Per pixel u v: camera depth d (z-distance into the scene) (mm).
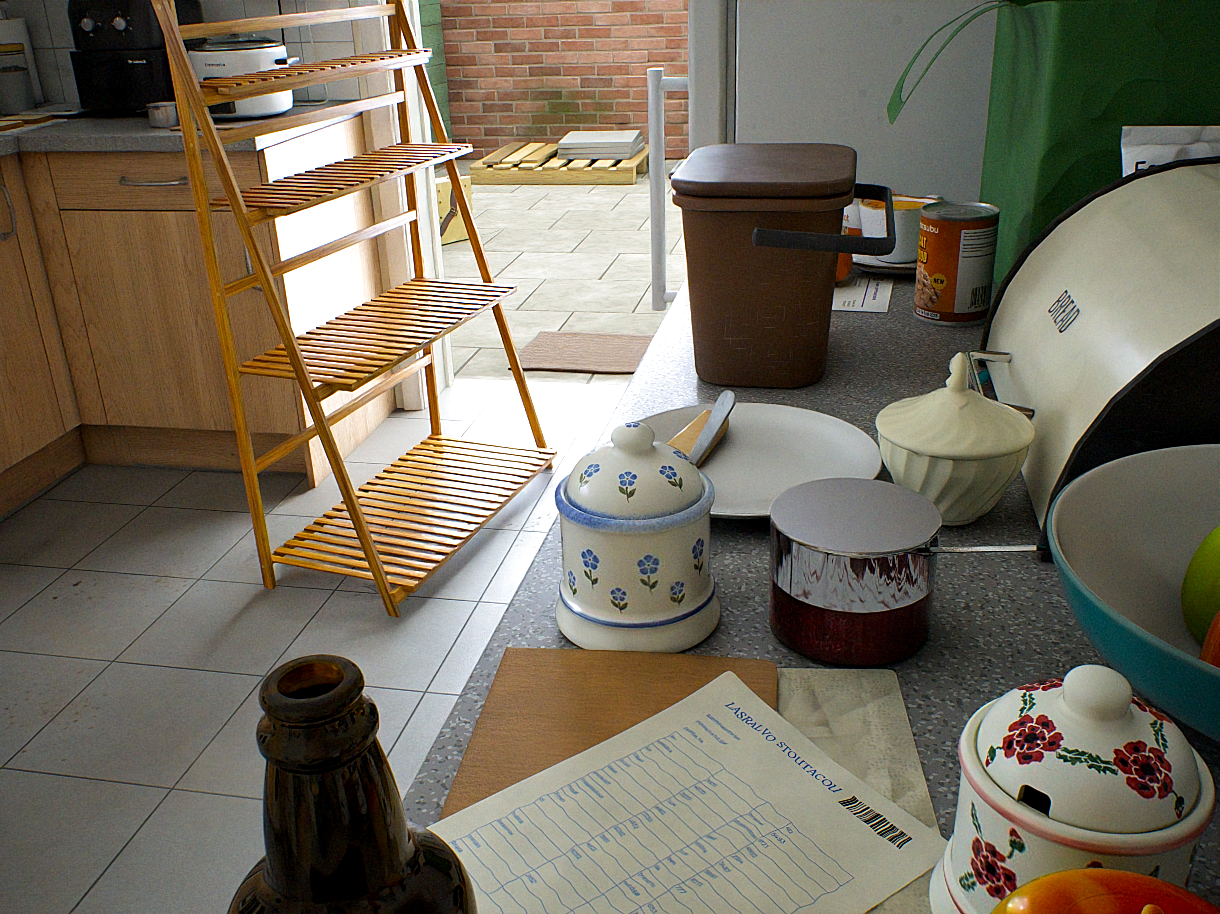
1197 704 463
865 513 620
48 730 2090
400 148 2741
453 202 5438
